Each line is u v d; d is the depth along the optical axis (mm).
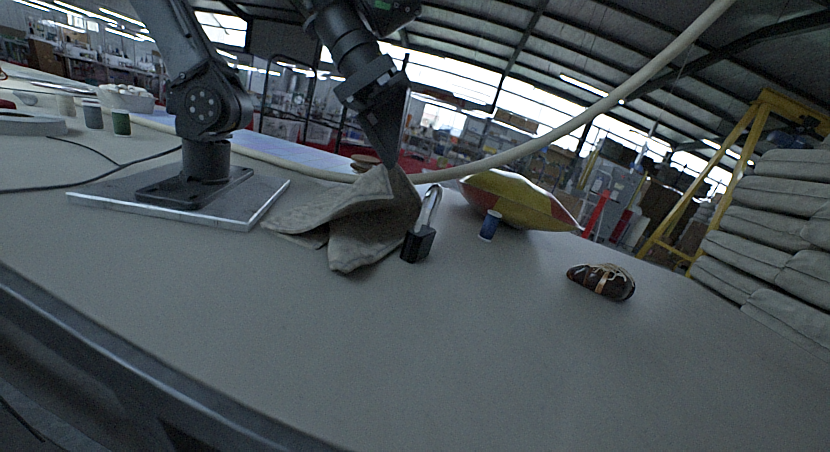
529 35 7532
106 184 225
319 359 154
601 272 384
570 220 491
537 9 6620
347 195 271
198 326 141
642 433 157
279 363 141
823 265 648
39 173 218
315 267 247
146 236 195
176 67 224
